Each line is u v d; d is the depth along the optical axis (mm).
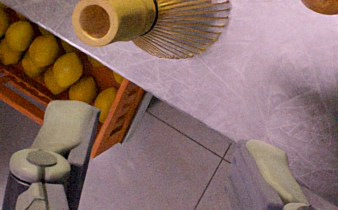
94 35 300
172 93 409
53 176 120
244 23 381
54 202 112
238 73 389
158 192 1476
